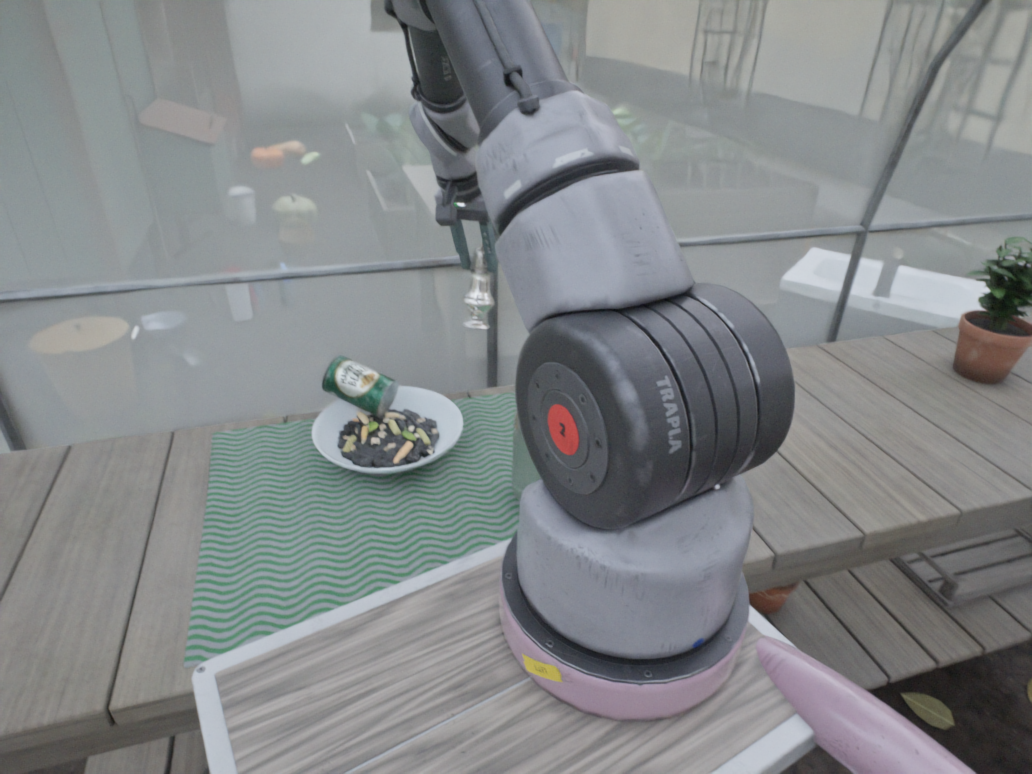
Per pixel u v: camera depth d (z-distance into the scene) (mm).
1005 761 1444
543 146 380
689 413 343
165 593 865
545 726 424
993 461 1169
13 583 871
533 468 985
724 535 401
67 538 944
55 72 944
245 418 1355
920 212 1627
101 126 1003
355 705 432
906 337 1594
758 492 1077
